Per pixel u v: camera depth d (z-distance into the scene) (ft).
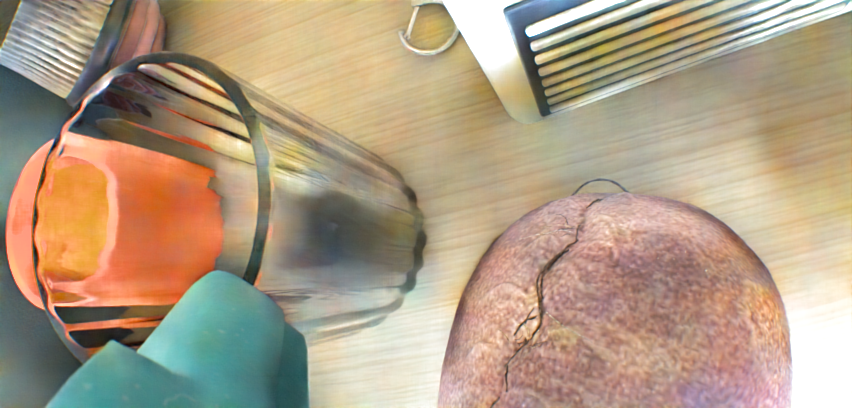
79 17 0.588
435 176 0.612
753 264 0.335
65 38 0.587
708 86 0.536
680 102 0.542
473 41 0.367
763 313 0.307
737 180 0.514
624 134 0.555
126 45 0.644
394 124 0.637
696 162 0.529
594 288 0.316
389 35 0.657
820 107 0.498
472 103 0.611
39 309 0.600
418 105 0.631
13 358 0.549
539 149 0.580
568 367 0.301
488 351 0.337
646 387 0.284
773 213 0.499
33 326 0.585
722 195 0.517
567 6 0.327
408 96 0.637
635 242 0.329
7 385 0.532
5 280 0.566
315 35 0.690
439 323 0.585
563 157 0.571
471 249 0.587
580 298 0.316
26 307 0.583
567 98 0.485
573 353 0.302
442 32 0.636
